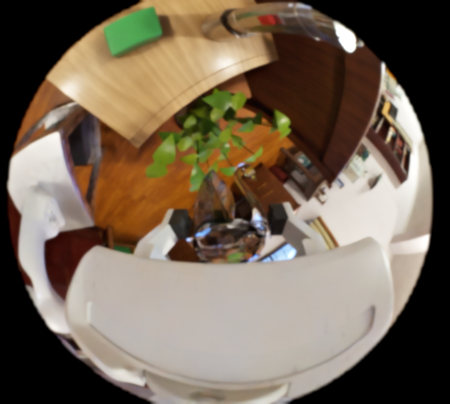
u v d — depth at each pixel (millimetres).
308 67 149
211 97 220
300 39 84
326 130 262
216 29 64
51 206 166
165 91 142
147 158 870
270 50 122
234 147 1227
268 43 107
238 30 58
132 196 1058
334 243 1330
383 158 1131
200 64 126
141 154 817
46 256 270
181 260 1654
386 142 894
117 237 1369
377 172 1213
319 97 201
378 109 933
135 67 87
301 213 1768
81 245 710
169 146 227
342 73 84
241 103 254
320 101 208
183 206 1597
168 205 1436
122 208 1088
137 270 50
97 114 106
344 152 229
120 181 871
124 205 1076
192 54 107
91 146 439
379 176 1094
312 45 78
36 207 89
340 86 116
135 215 1266
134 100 128
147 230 1606
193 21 52
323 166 353
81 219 297
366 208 1257
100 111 106
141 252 67
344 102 131
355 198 1404
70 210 243
